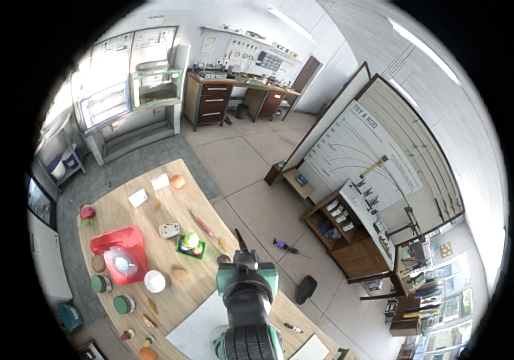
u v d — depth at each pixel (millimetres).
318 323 1346
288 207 2010
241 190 1805
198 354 301
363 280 1589
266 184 2039
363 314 1655
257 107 2511
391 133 1005
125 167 1183
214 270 514
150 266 401
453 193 641
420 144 806
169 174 607
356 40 1377
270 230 1712
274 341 67
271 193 1998
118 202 421
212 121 2031
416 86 1226
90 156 880
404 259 1328
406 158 992
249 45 1367
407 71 1040
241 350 60
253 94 2381
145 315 291
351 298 1718
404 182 1116
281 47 1549
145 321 274
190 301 414
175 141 1698
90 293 433
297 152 1576
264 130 2779
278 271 1503
